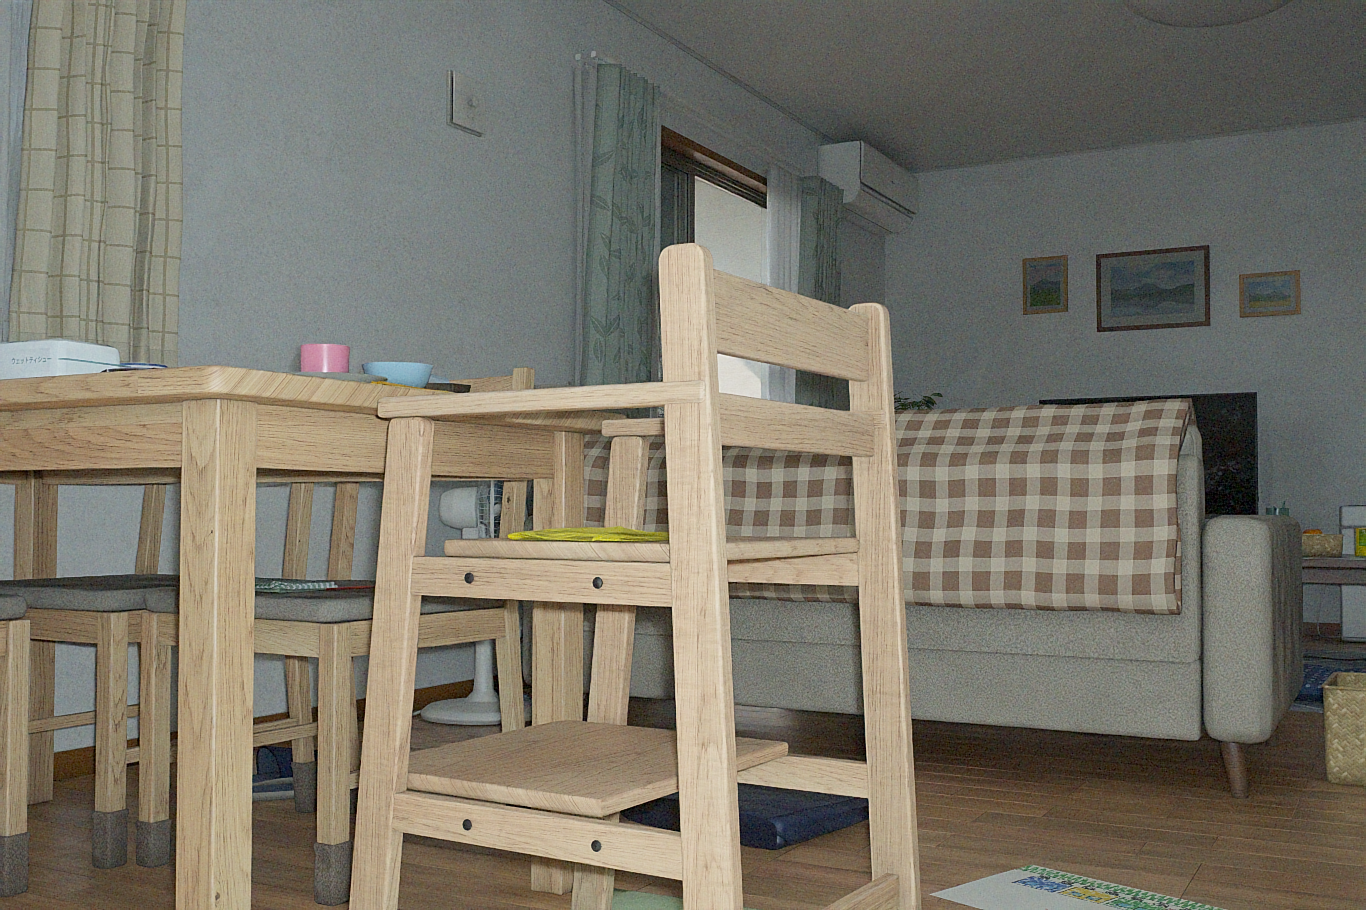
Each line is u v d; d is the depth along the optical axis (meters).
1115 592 2.702
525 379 2.378
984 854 2.268
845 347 1.605
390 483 1.490
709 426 1.279
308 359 1.839
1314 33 5.195
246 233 3.345
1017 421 2.976
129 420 1.542
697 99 5.465
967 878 2.119
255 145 3.374
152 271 2.981
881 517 1.650
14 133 2.743
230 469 1.461
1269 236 6.448
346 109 3.664
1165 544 2.669
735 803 1.268
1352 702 2.845
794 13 5.015
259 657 3.364
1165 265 6.658
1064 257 6.891
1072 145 6.812
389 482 1.491
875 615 1.650
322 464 1.611
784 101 6.098
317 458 1.604
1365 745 2.831
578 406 1.356
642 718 3.742
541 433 2.015
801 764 1.698
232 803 1.457
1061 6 4.933
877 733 1.644
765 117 6.036
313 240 3.548
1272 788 2.811
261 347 3.383
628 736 1.741
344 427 1.645
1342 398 6.275
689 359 1.292
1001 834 2.409
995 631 2.898
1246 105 6.125
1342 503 6.262
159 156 2.987
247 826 1.475
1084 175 6.875
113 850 2.157
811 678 3.108
